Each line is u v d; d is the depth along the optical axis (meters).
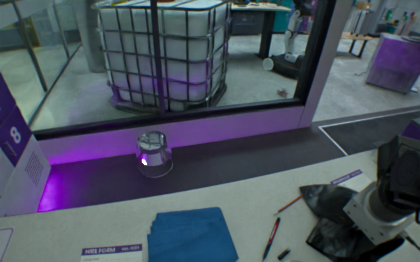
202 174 1.863
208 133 2.106
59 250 0.475
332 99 2.909
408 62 2.888
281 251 0.487
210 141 2.176
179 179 1.818
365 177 0.658
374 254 0.388
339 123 2.457
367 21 3.979
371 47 5.231
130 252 0.483
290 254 0.480
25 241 0.484
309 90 2.076
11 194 1.171
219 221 0.536
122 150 1.992
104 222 0.542
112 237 0.511
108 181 1.782
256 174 1.863
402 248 0.473
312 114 2.288
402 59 2.913
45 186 1.708
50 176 1.796
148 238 0.504
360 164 0.705
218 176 1.847
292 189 0.631
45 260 0.453
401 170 0.251
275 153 2.065
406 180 0.235
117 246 0.493
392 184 0.261
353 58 4.390
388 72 3.203
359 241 0.433
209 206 0.590
